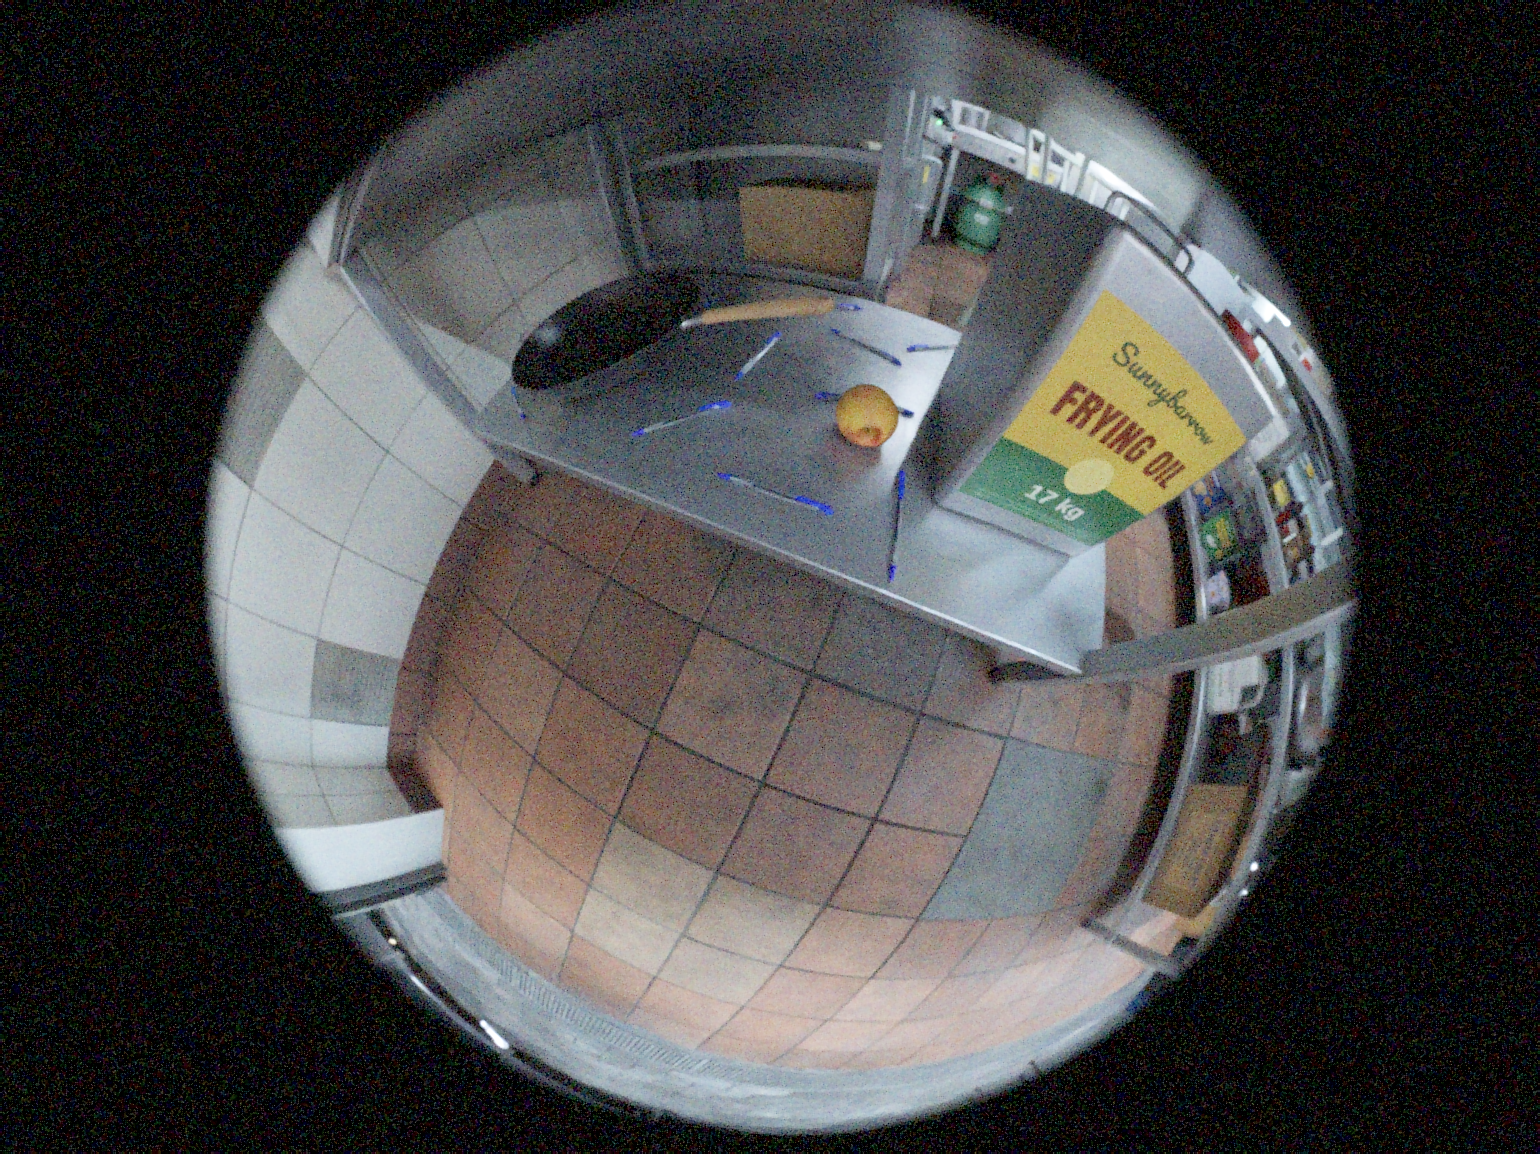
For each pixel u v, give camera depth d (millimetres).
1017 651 319
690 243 675
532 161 189
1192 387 85
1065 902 291
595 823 423
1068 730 467
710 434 398
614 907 351
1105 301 91
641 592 576
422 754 411
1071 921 253
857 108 256
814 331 478
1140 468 173
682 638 549
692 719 502
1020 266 166
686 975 286
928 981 259
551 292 487
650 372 446
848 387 428
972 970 252
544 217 330
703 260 611
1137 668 204
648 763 472
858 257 518
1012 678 444
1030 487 267
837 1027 201
